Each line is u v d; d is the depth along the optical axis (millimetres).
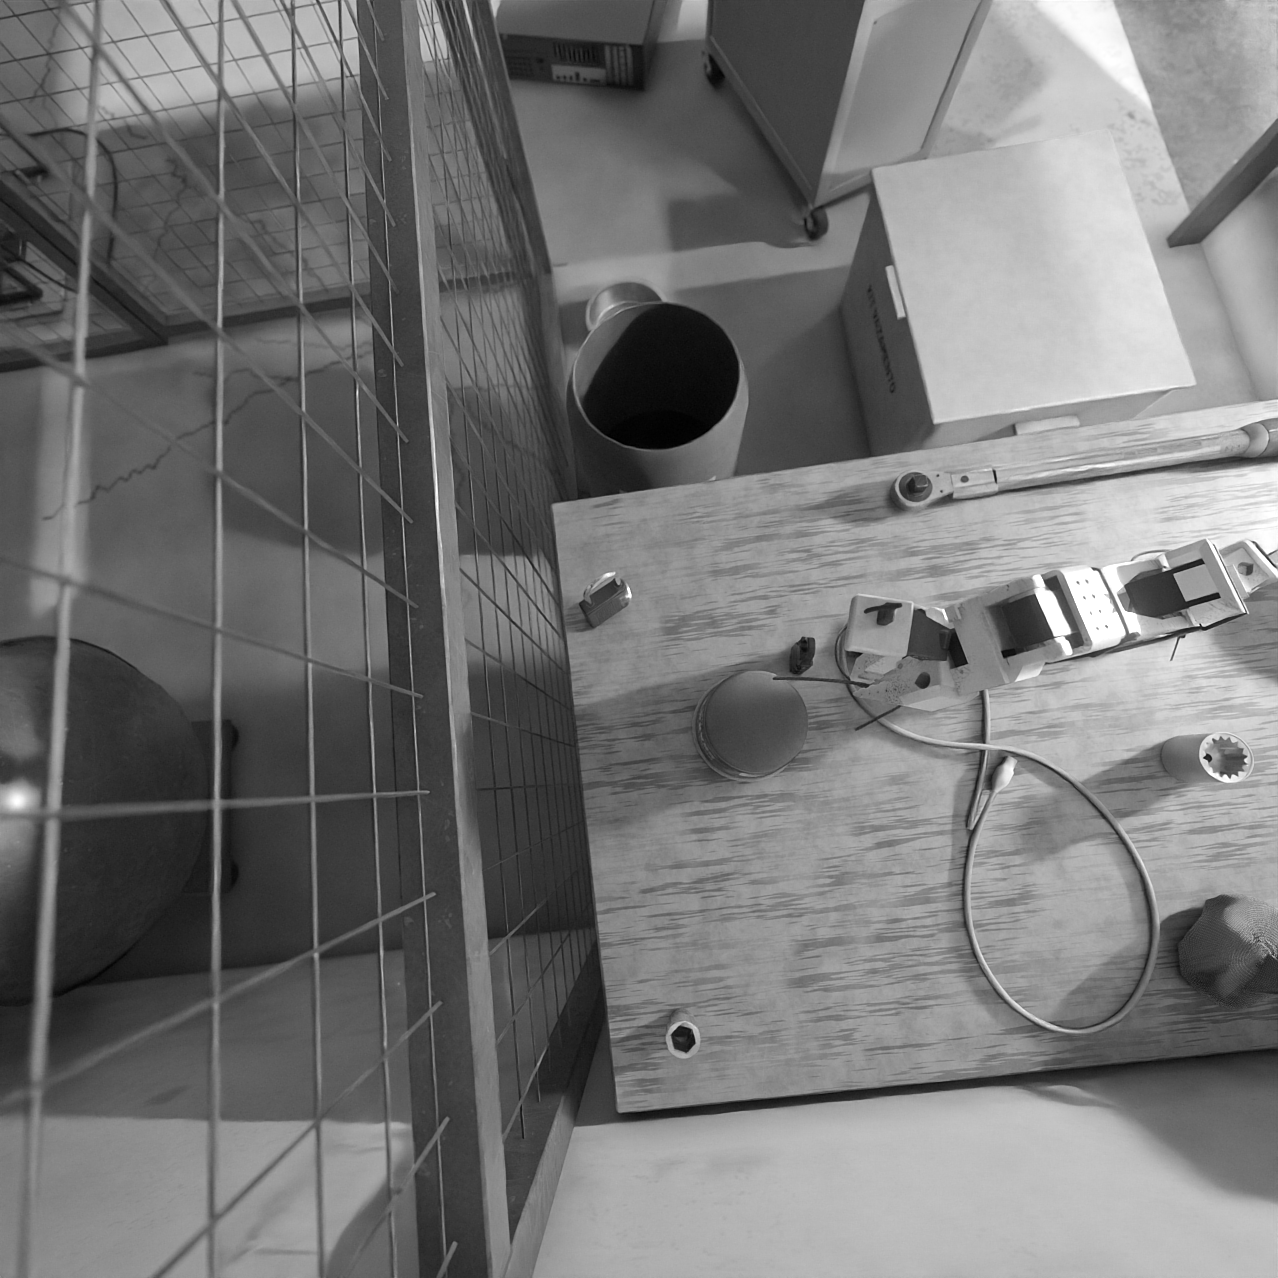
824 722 651
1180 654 639
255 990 1271
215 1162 199
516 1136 521
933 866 617
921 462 697
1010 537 674
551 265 1763
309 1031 979
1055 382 1239
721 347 1259
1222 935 552
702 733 598
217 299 261
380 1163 583
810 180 1654
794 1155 519
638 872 636
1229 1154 458
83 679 988
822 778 640
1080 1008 585
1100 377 1235
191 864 1161
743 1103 609
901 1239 416
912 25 1331
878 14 1277
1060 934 598
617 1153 552
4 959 851
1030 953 597
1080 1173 457
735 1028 602
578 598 695
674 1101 594
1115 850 609
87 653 1046
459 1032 377
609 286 1715
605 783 655
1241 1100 519
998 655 419
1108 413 1308
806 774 642
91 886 925
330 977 1300
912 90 1482
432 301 502
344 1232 493
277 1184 570
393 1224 298
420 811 404
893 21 1305
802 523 694
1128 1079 569
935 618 466
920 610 480
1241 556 580
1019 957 597
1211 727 624
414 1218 499
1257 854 599
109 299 1669
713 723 572
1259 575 576
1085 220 1303
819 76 1453
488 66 1164
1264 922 551
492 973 1177
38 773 879
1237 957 546
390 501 409
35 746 886
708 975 613
